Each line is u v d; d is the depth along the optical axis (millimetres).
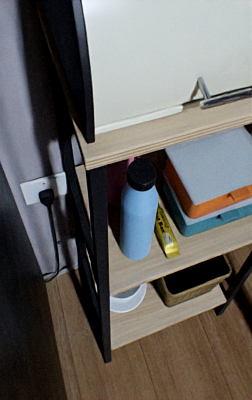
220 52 341
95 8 281
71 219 992
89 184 386
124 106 346
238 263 1245
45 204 837
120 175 667
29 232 983
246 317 1139
